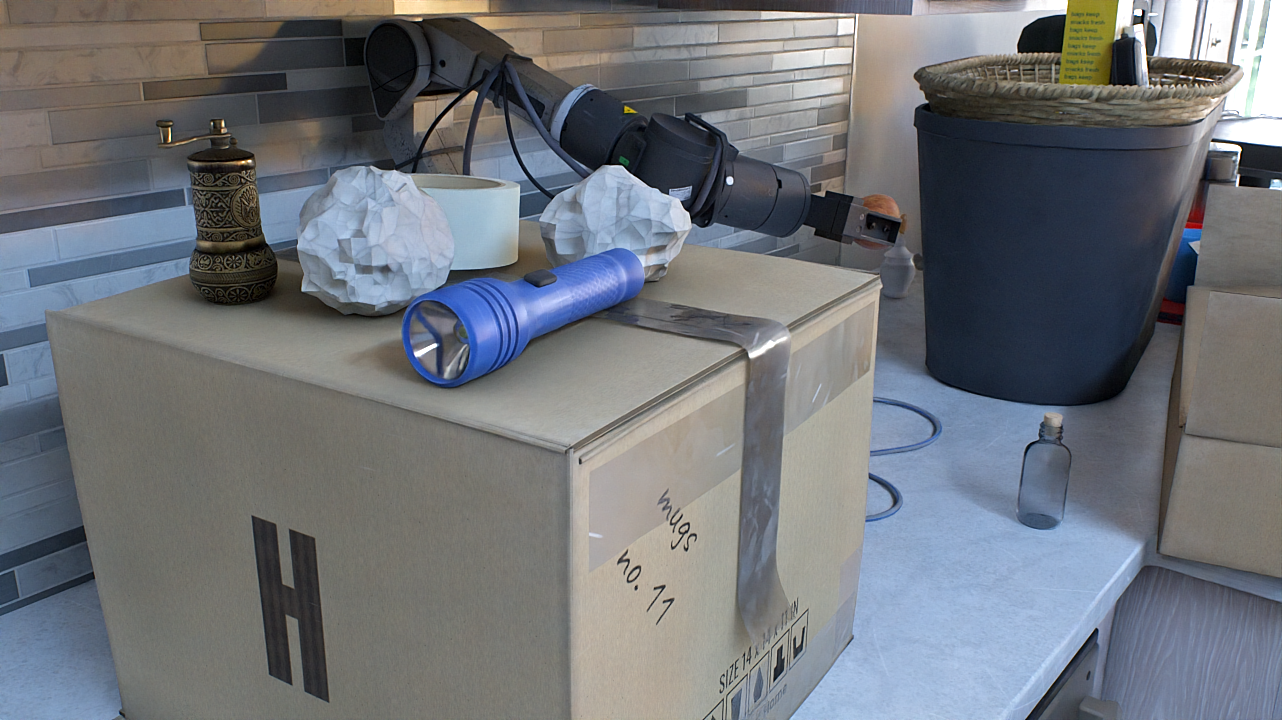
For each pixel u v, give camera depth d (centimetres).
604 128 88.4
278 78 93.8
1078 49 130.8
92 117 82.6
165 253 89.2
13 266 80.4
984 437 120.1
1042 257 121.6
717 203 89.5
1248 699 100.3
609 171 66.6
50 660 79.5
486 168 114.5
